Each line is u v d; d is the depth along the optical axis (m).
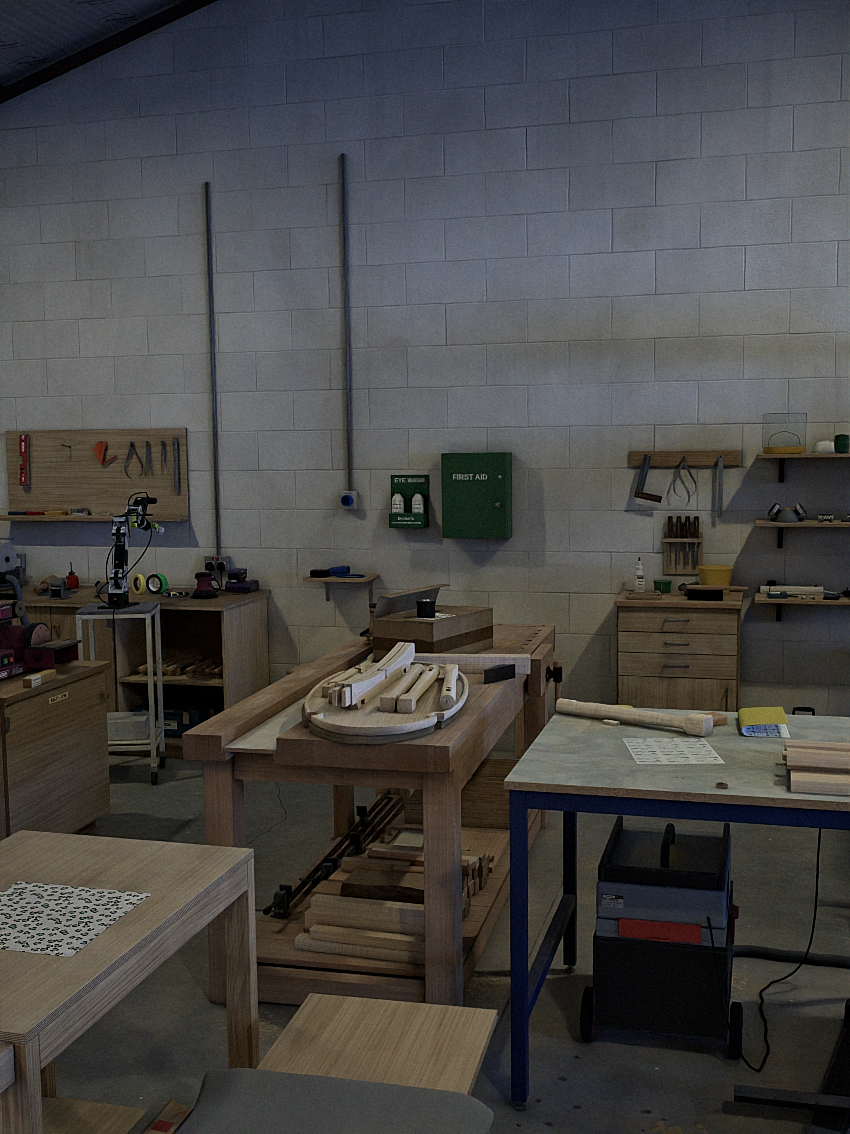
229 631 6.678
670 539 6.487
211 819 3.779
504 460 6.579
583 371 6.569
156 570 7.358
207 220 7.018
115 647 6.192
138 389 7.265
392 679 4.148
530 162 6.527
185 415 7.203
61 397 7.404
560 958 4.138
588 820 5.624
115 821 5.701
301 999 3.792
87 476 7.393
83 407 7.372
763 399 6.341
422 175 6.687
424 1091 2.359
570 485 6.651
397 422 6.869
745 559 6.449
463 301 6.700
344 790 5.034
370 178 6.764
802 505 6.345
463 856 4.427
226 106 6.939
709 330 6.376
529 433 6.680
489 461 6.601
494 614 6.837
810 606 6.387
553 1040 3.576
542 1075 3.380
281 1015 3.754
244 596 6.864
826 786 2.949
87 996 2.110
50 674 5.110
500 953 4.185
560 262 6.540
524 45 6.472
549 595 6.744
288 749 3.577
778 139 6.192
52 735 5.146
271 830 5.539
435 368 6.780
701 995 3.402
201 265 7.079
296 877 4.939
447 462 6.663
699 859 3.622
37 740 5.040
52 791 5.153
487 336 6.685
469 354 6.721
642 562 6.592
